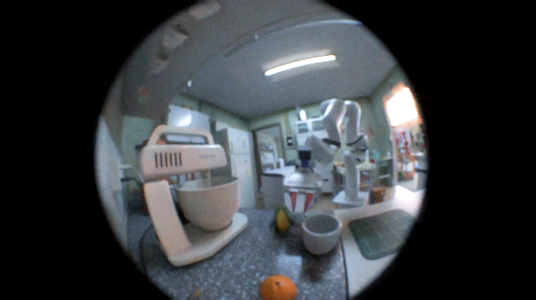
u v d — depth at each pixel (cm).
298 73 154.4
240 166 190.6
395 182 134.1
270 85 190.5
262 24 16.6
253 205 211.5
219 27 15.4
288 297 6.8
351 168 51.7
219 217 24.3
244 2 8.7
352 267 9.4
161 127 19.4
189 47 18.9
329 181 224.4
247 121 366.0
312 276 11.4
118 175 16.6
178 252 15.1
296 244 22.2
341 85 174.4
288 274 13.3
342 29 49.0
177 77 29.8
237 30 17.9
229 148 170.7
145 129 97.4
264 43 91.6
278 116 317.7
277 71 149.8
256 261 18.1
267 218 39.0
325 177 228.7
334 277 9.3
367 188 171.1
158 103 40.0
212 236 24.1
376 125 189.4
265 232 29.9
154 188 15.1
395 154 135.6
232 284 11.4
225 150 174.5
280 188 159.7
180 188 29.8
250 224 35.6
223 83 164.1
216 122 192.2
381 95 136.3
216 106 237.8
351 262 10.7
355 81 147.7
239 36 20.3
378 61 70.0
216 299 7.3
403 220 10.3
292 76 163.3
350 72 125.8
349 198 52.1
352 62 100.0
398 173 141.4
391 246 7.3
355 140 48.0
